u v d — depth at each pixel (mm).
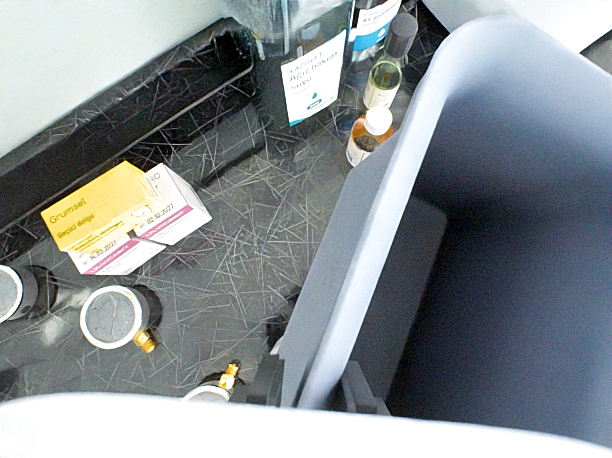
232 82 477
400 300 253
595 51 476
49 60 324
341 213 221
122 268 409
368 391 97
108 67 370
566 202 184
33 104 353
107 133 418
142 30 357
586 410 141
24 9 277
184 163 461
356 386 100
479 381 184
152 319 430
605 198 167
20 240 448
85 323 400
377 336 247
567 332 158
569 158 164
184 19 377
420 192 250
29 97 344
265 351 422
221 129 467
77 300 435
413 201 262
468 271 225
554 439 52
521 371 168
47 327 430
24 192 417
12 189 401
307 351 168
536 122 152
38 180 414
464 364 196
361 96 471
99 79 376
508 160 180
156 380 419
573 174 173
